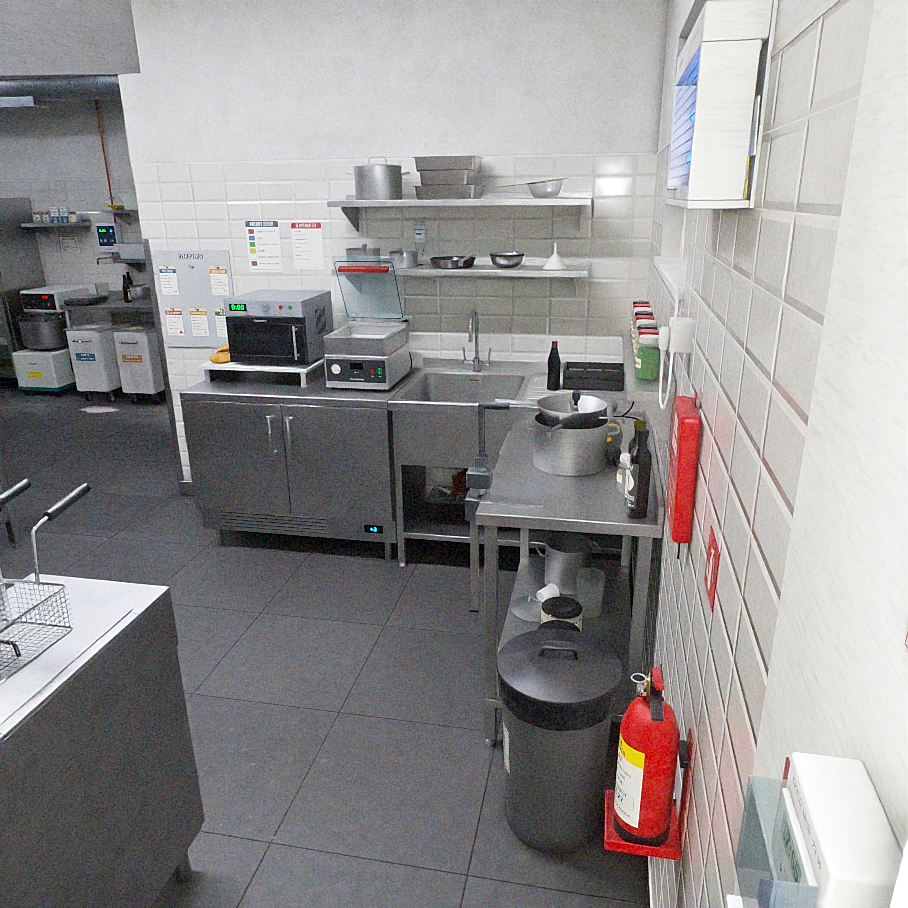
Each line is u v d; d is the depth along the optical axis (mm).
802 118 827
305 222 4024
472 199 3530
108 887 1682
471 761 2515
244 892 2051
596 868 2111
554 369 3638
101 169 7125
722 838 1044
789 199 866
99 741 1621
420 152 3791
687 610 1550
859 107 635
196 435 3782
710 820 1146
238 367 3814
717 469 1270
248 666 3037
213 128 3957
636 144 3584
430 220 3896
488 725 2552
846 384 627
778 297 893
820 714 646
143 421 6380
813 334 735
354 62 3708
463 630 3270
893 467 518
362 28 3648
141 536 4214
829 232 701
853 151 644
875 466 552
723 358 1274
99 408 6788
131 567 3862
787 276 855
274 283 4183
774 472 863
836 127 698
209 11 3761
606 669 2054
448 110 3698
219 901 2026
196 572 3803
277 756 2547
